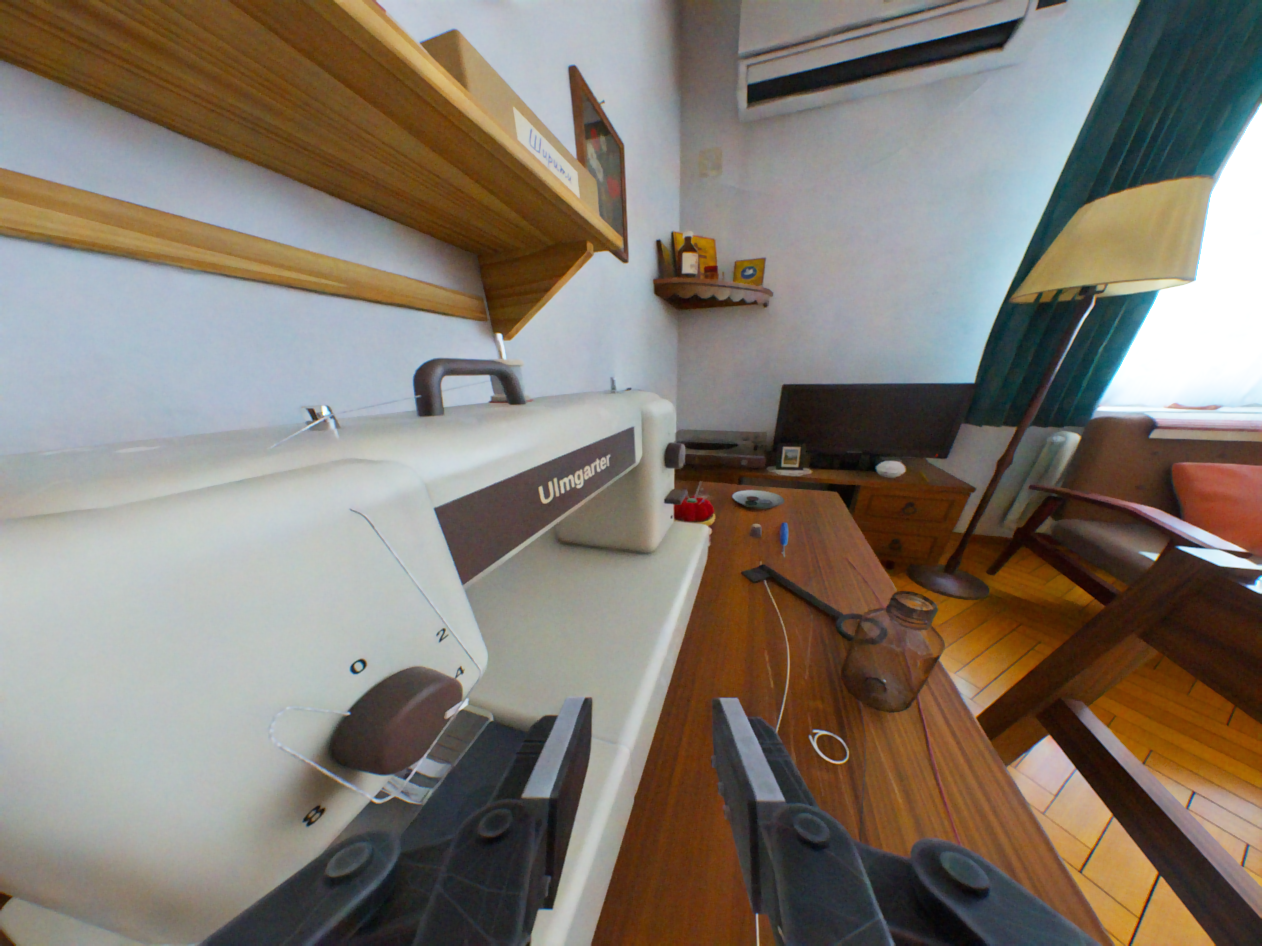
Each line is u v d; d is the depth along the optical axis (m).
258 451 0.079
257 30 0.169
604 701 0.186
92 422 0.221
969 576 1.345
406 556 0.090
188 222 0.238
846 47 0.982
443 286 0.429
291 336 0.308
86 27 0.166
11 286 0.193
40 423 0.205
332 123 0.231
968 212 1.169
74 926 0.112
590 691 0.192
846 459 1.437
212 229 0.248
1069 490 1.070
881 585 0.383
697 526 0.398
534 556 0.338
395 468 0.089
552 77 0.589
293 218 0.300
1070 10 0.943
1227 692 0.230
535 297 0.489
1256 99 0.779
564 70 0.617
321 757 0.077
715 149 1.250
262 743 0.066
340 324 0.342
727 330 1.544
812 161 1.220
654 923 0.150
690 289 1.215
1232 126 0.809
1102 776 0.283
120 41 0.173
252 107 0.216
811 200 1.268
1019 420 1.174
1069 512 1.136
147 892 0.057
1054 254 0.865
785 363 1.538
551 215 0.368
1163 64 0.787
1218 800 0.659
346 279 0.330
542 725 0.088
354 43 0.176
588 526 0.340
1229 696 0.228
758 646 0.301
